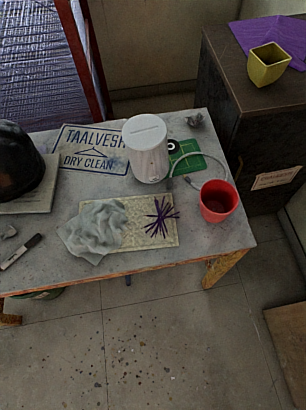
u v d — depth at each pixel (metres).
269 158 0.982
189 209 0.757
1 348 1.276
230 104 0.807
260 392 1.180
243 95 0.754
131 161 0.713
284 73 0.800
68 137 0.892
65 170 0.827
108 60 1.799
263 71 0.697
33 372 1.227
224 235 0.718
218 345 1.272
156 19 1.621
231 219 0.741
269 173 1.089
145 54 1.811
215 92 0.924
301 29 0.909
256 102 0.740
